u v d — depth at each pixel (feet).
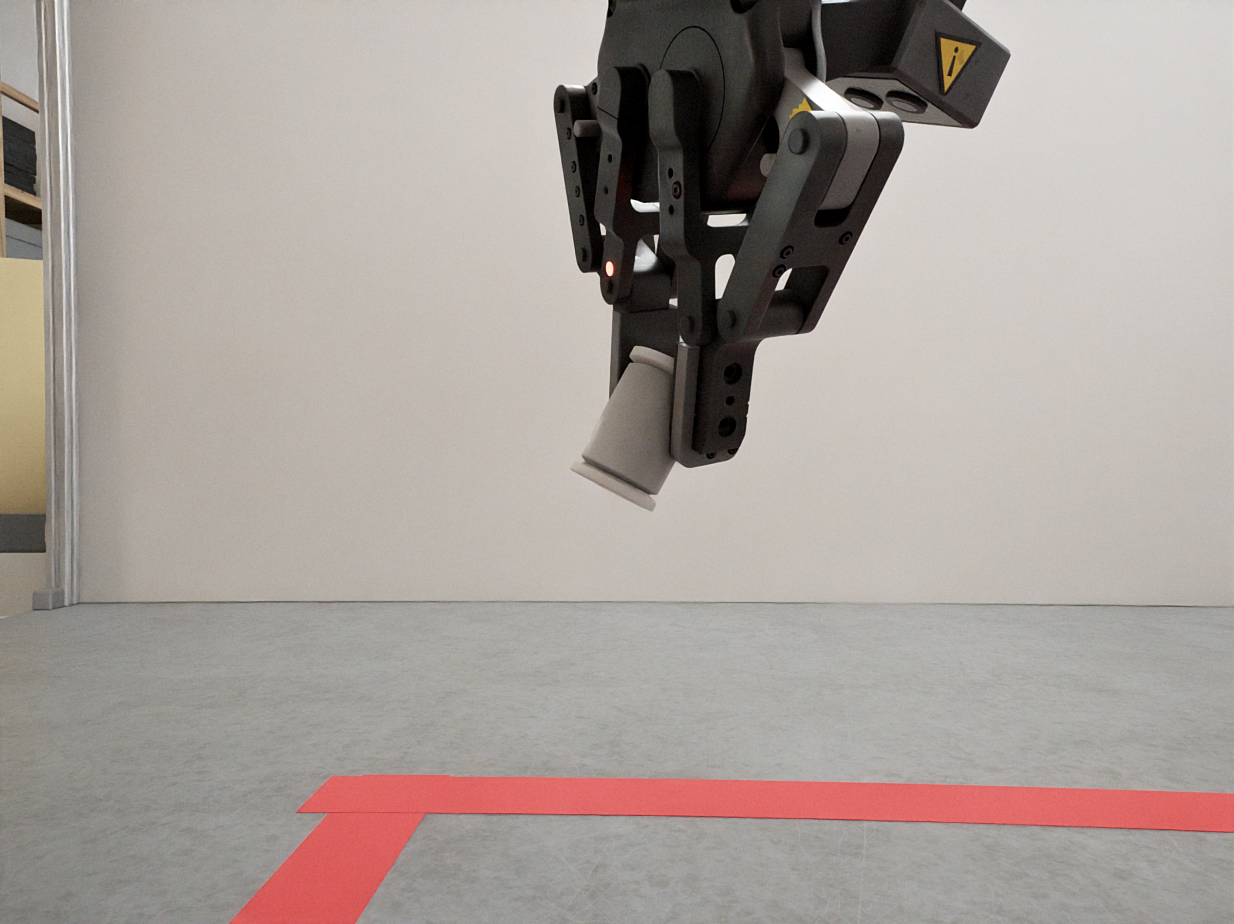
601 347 2.818
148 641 2.270
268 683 1.846
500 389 2.827
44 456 3.827
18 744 1.483
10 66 6.401
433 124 2.825
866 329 2.797
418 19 2.824
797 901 0.949
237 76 2.839
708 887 0.978
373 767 1.350
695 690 1.775
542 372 2.823
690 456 0.848
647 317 0.909
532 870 1.018
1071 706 1.680
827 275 0.710
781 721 1.573
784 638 2.272
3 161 5.549
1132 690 1.798
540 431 2.825
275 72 2.836
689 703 1.684
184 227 2.848
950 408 2.792
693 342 0.781
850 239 0.688
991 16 2.779
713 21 0.689
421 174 2.828
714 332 0.775
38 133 6.398
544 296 2.821
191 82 2.843
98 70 2.850
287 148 2.837
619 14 0.806
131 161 2.850
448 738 1.483
